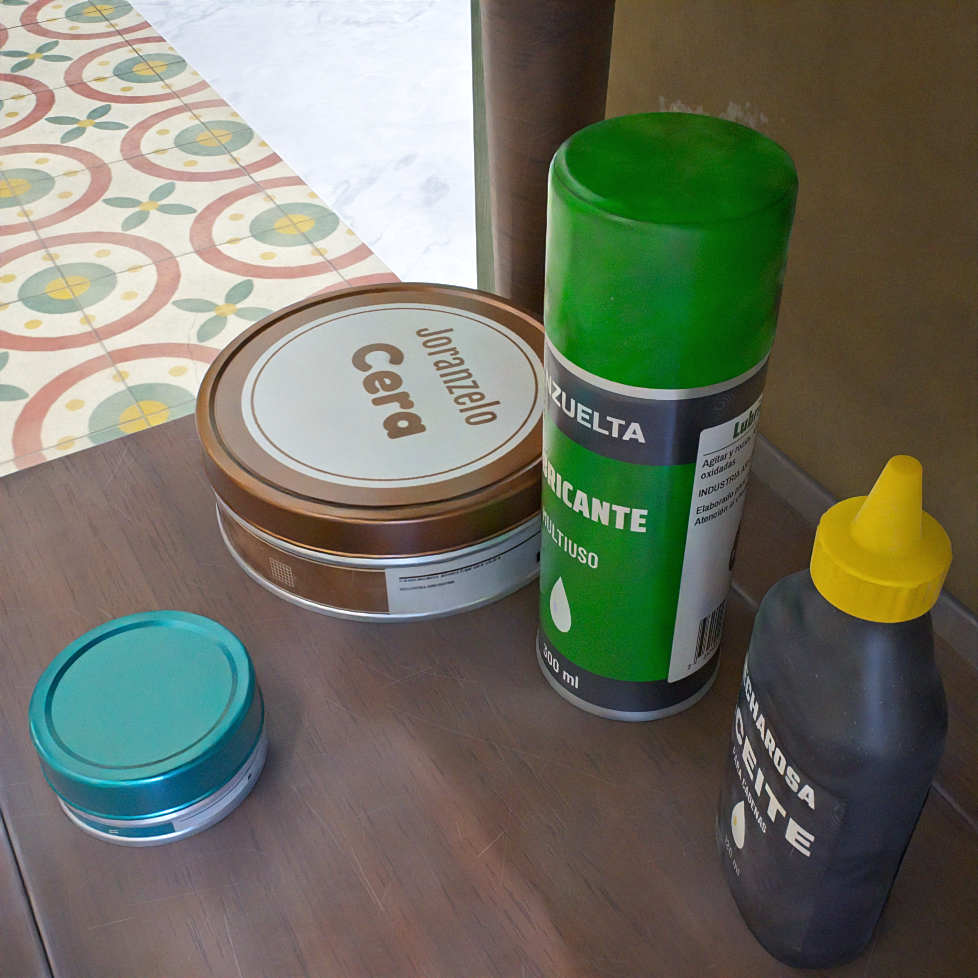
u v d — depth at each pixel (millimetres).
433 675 428
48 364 915
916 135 464
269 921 359
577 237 304
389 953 351
